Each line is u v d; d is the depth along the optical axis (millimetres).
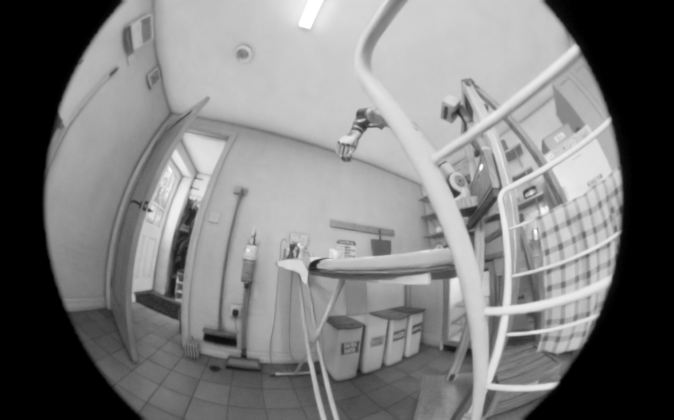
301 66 998
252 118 1460
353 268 299
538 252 519
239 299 1002
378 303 1449
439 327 1073
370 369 830
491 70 684
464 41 585
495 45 477
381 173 2151
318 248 1430
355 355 841
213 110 1297
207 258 1009
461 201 609
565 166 340
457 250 85
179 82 891
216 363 622
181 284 1665
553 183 235
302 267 390
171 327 774
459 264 85
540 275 620
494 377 142
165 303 1165
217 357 700
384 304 1469
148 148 963
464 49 642
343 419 343
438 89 1035
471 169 788
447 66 824
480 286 75
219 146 1820
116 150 543
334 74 1062
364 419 333
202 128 1314
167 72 741
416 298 1458
